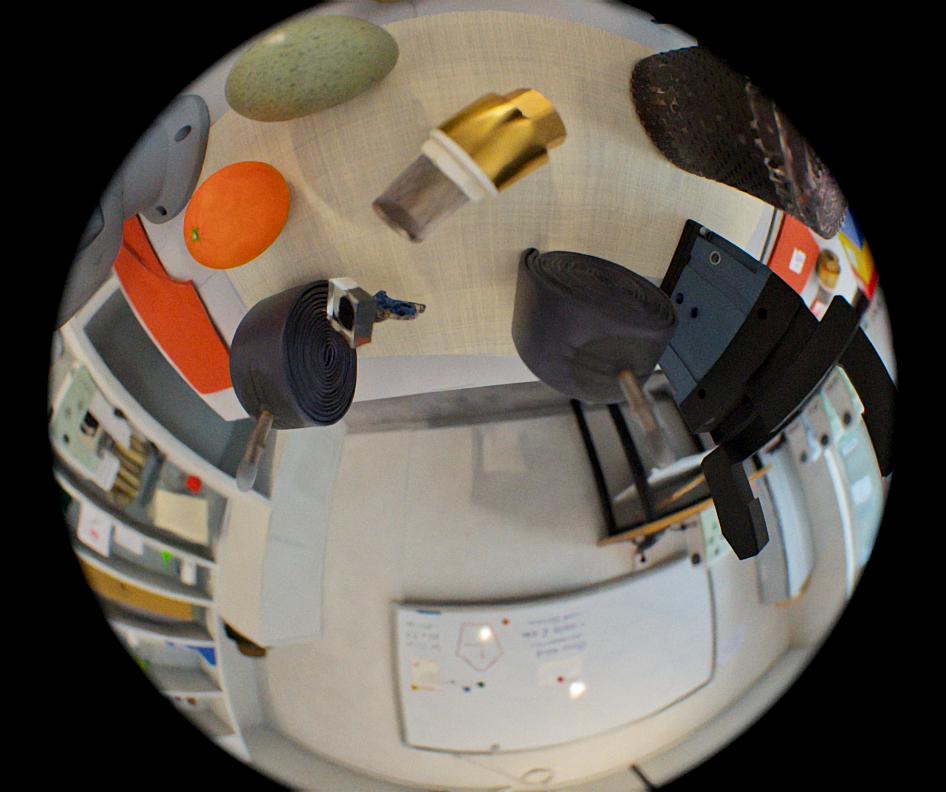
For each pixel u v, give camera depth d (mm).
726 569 664
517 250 126
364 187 88
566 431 1428
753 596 440
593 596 822
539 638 740
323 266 121
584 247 122
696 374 116
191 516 500
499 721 446
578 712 411
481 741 354
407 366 200
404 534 1154
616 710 353
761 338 61
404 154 77
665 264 122
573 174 86
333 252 115
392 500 1268
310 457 1156
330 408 132
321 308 119
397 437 1524
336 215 97
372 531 1161
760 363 65
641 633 627
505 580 970
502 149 55
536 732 366
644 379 100
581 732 306
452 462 1396
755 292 58
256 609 497
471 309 159
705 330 102
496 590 944
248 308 130
